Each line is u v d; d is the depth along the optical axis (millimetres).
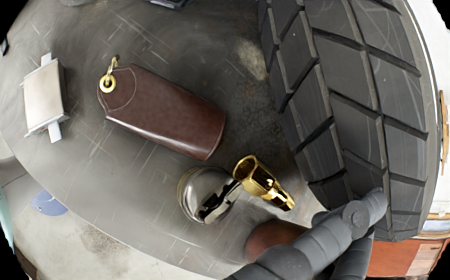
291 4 100
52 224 736
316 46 94
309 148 126
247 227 247
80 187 162
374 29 67
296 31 103
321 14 86
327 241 65
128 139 186
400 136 74
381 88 74
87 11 156
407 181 79
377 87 79
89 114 168
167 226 203
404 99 68
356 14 71
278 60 123
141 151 192
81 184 163
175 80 207
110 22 171
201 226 220
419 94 61
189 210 184
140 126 168
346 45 82
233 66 237
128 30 181
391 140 78
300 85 119
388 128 77
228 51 234
